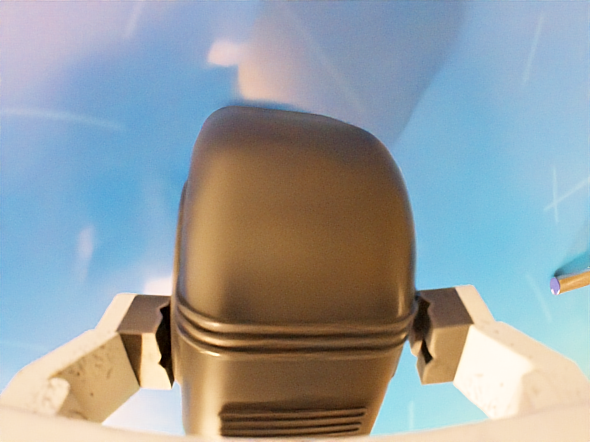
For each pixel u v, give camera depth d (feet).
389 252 0.225
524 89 0.472
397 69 0.441
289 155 0.239
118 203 0.445
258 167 0.229
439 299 0.277
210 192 0.220
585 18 0.448
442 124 0.472
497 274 0.567
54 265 0.456
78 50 0.379
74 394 0.226
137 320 0.271
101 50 0.385
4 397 0.187
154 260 0.475
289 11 0.403
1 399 0.185
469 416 0.685
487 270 0.560
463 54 0.445
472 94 0.464
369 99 0.449
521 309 0.605
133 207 0.449
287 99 0.436
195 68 0.409
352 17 0.414
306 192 0.226
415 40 0.432
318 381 0.231
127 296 0.299
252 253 0.210
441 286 0.554
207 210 0.217
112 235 0.456
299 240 0.216
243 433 0.238
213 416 0.231
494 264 0.559
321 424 0.245
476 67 0.453
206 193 0.221
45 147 0.408
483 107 0.472
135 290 0.484
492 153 0.496
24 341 0.485
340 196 0.229
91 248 0.457
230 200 0.216
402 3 0.414
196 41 0.399
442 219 0.517
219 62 0.411
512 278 0.576
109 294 0.480
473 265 0.552
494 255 0.553
